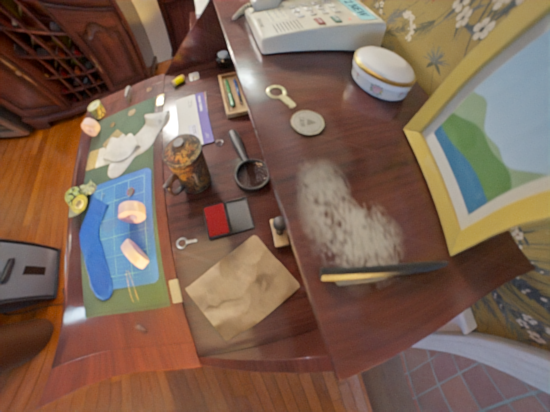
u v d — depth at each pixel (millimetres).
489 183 175
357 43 338
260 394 989
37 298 999
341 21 302
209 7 578
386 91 288
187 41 671
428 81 345
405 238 230
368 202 244
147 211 551
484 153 177
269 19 332
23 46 1242
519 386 1004
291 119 280
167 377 985
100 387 934
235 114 666
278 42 318
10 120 1489
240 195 579
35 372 958
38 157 1514
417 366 1037
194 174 506
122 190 571
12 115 1511
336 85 314
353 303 205
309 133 273
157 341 435
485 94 168
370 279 206
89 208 538
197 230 542
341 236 229
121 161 607
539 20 142
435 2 271
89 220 524
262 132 274
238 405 953
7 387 942
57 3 1110
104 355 405
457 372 1013
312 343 309
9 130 1529
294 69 325
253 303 484
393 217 239
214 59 788
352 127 283
